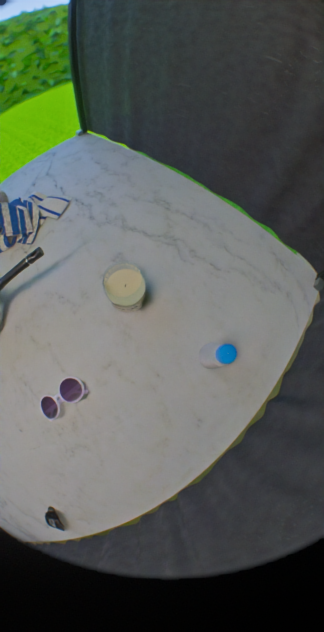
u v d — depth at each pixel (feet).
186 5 0.475
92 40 1.133
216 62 0.963
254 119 1.224
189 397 1.235
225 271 1.714
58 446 0.925
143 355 1.359
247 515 0.306
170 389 1.257
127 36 0.996
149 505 0.720
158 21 0.737
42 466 0.777
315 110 0.803
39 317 1.399
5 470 0.597
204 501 0.604
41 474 0.723
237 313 1.549
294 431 0.725
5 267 1.563
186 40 0.867
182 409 1.190
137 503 0.724
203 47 0.878
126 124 2.178
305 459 0.447
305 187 1.371
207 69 1.068
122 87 1.709
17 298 1.444
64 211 1.906
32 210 1.705
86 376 1.244
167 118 1.757
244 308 1.571
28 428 0.944
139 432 1.084
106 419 1.108
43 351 1.281
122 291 1.359
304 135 1.025
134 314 1.492
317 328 1.328
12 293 1.458
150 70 1.339
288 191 1.520
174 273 1.671
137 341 1.402
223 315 1.535
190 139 1.838
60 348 1.313
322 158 1.070
